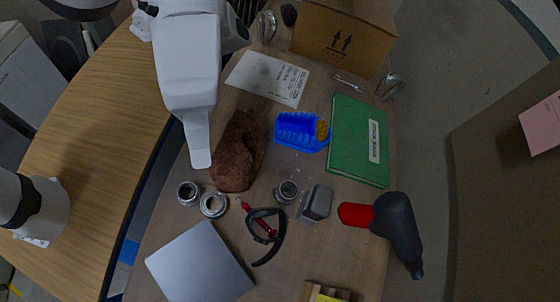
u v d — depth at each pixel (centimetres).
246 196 37.5
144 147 46.9
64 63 115.6
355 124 42.0
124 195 43.2
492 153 18.3
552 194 9.3
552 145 8.6
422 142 36.4
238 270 30.3
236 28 20.0
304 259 35.2
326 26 39.9
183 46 10.8
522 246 11.9
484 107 20.9
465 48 24.4
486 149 19.4
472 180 21.3
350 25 37.5
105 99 50.2
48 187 36.4
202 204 34.8
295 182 39.1
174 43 10.7
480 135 20.6
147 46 57.4
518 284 11.1
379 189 40.5
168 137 106.1
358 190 39.9
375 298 33.9
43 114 96.0
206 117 16.2
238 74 45.7
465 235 20.5
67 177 42.9
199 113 16.0
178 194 33.5
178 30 10.7
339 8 35.1
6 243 35.8
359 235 37.2
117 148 46.2
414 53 42.6
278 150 40.8
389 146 44.1
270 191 38.2
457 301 18.2
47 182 37.1
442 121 31.0
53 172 42.8
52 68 87.9
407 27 46.5
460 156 24.3
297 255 35.3
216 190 36.0
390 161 42.9
